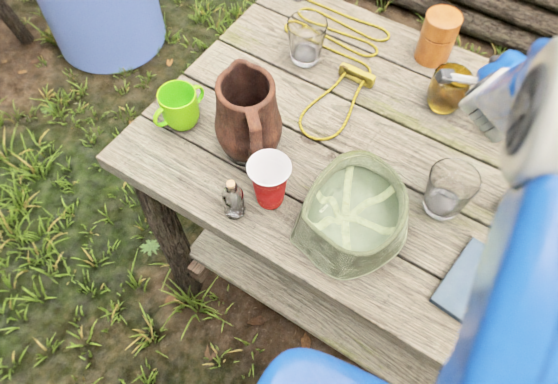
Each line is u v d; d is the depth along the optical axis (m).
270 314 1.612
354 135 1.058
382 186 0.951
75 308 1.621
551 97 0.283
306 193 0.983
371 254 0.829
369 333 1.321
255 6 1.269
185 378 1.512
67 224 1.758
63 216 1.768
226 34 1.216
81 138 1.975
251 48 1.192
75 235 1.755
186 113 1.002
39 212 1.802
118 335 1.577
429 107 1.098
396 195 0.926
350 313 0.878
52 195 1.839
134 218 1.791
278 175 0.948
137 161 1.020
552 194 0.293
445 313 0.859
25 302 1.631
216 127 0.957
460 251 0.919
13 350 1.553
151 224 1.237
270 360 1.539
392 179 0.923
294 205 0.968
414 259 0.911
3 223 1.731
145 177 1.000
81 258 1.711
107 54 2.066
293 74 1.155
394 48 1.192
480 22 2.181
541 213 0.296
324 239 0.845
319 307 1.356
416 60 1.168
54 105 2.060
